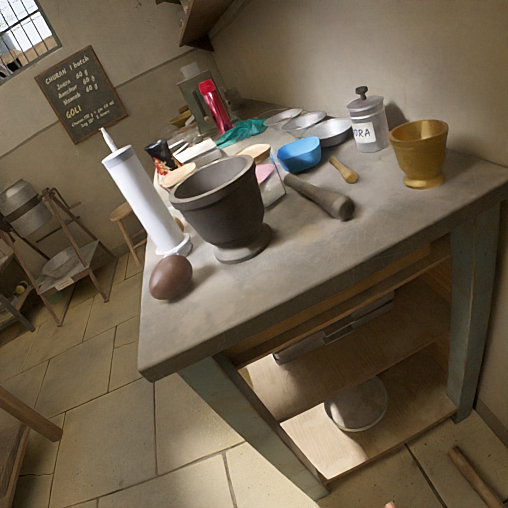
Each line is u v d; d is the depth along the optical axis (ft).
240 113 5.155
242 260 1.623
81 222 8.774
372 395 3.088
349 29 2.075
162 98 7.817
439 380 2.959
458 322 2.078
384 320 2.532
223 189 1.356
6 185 7.666
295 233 1.658
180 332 1.383
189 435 3.988
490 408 2.568
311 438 3.023
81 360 6.169
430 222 1.327
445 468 2.617
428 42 1.488
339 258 1.373
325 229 1.584
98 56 6.906
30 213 6.790
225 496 3.188
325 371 2.380
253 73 5.041
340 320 2.484
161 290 1.504
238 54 5.289
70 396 5.405
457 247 1.735
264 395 2.411
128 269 8.661
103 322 7.007
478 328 2.013
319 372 2.393
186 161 3.256
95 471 3.957
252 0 3.395
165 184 2.101
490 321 2.116
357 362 2.333
